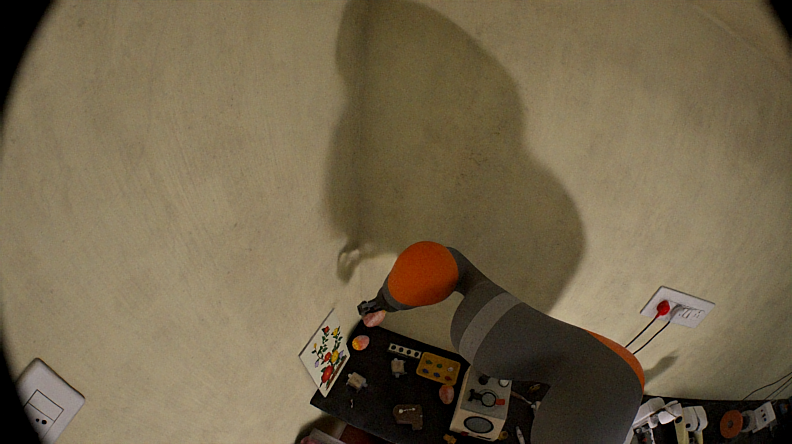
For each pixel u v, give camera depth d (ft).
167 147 0.758
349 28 1.572
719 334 1.797
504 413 2.401
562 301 2.420
